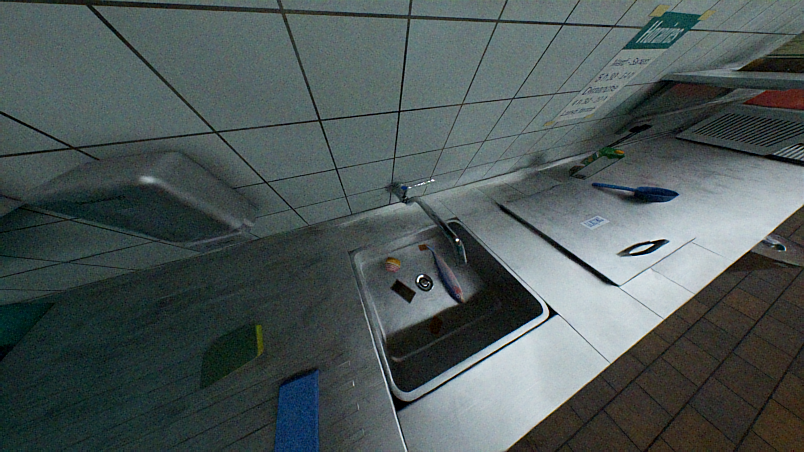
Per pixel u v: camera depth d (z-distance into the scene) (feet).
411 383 1.099
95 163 0.671
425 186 1.991
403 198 1.552
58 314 1.350
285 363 1.117
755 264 3.247
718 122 3.353
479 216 2.097
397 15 0.662
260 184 1.130
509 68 1.036
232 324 1.284
